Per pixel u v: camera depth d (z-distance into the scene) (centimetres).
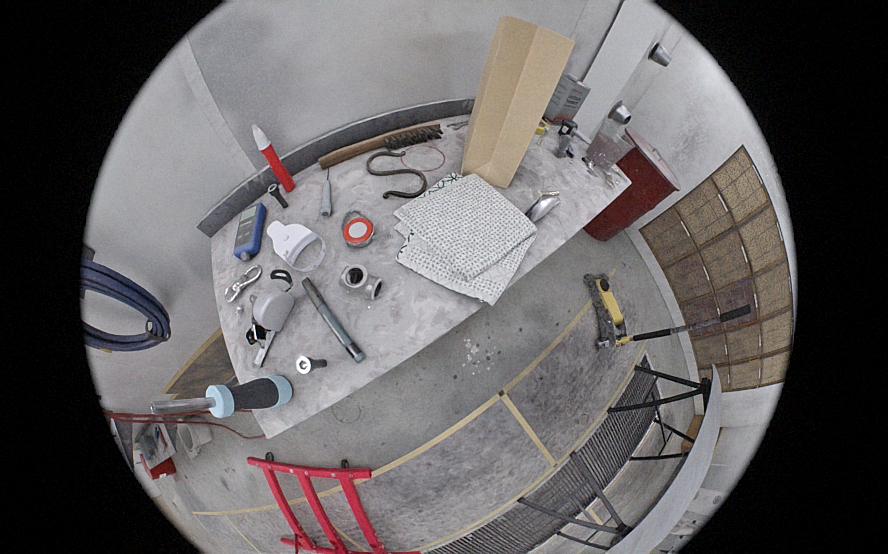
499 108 20.8
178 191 14.7
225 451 66.8
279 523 53.5
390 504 78.2
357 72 22.3
